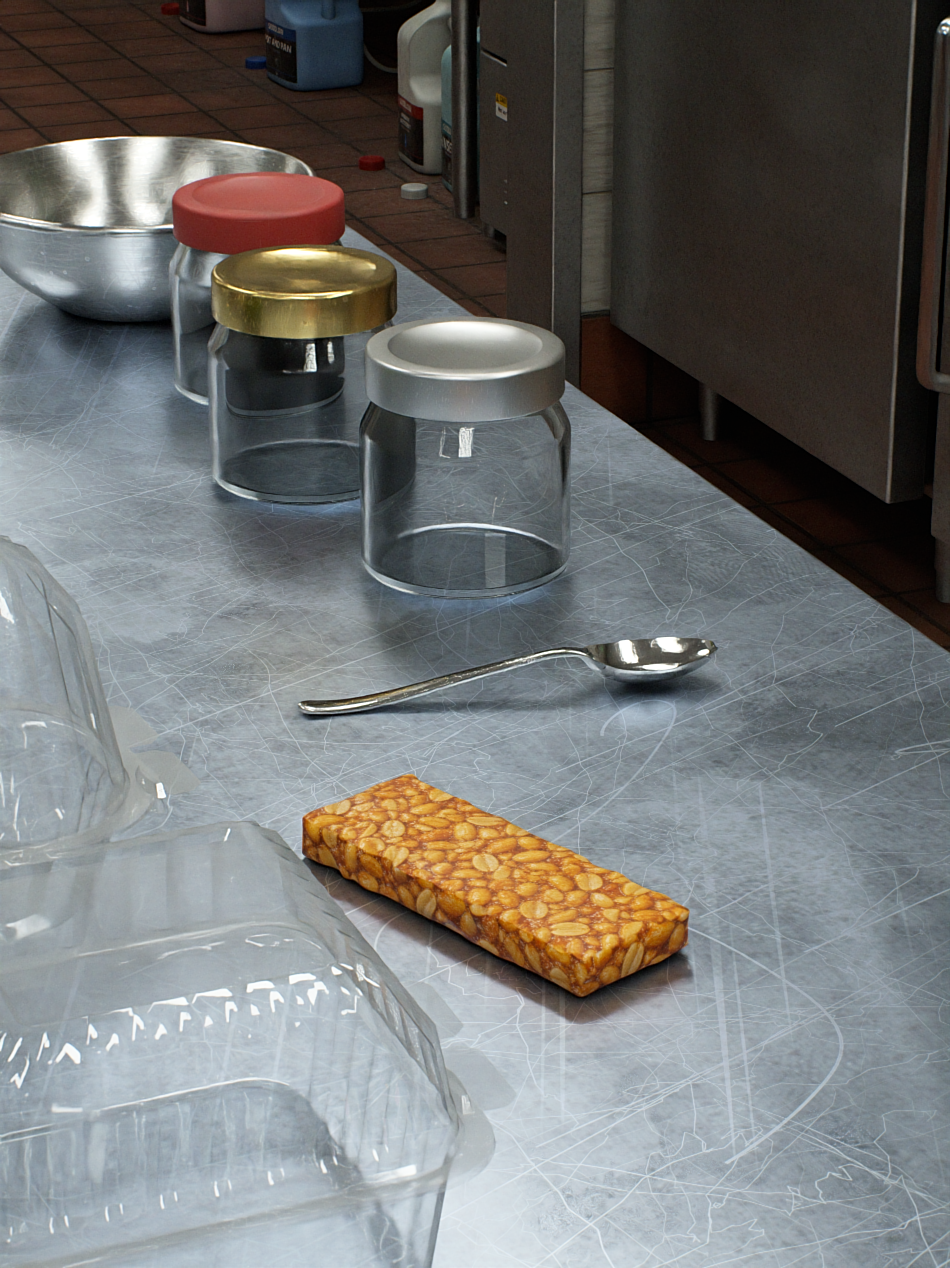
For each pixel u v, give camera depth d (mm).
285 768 985
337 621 1094
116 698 1034
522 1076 815
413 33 5116
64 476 1228
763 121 3473
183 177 1492
